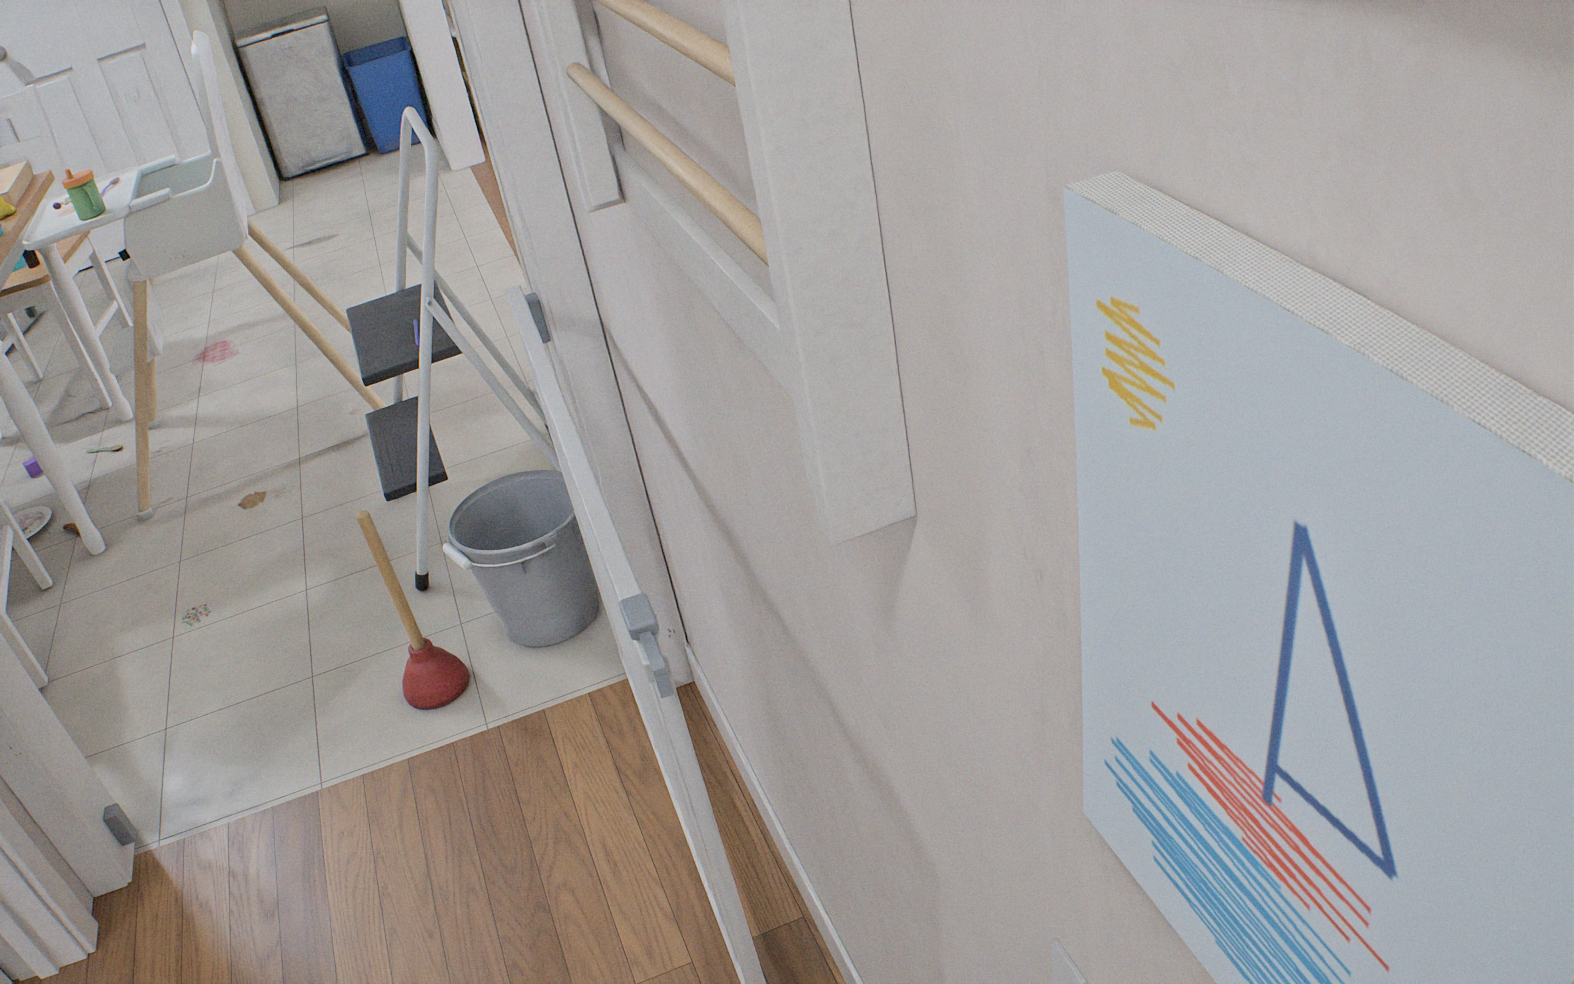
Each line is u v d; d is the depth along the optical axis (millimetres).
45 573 2666
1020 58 389
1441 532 246
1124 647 419
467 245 4019
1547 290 222
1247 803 369
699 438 1250
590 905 1734
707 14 710
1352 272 276
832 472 624
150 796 2049
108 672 2373
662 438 1513
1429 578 254
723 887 1179
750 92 513
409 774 2009
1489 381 236
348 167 5109
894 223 547
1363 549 274
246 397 3342
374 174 4938
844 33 509
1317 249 286
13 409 2519
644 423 1632
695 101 807
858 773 1053
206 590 2564
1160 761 421
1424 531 251
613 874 1775
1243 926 397
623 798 1898
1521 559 225
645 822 1851
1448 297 249
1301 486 290
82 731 2227
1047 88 380
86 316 3181
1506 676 239
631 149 1078
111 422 3379
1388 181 254
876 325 590
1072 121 373
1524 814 245
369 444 2983
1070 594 501
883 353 599
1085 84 358
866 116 533
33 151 3406
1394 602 269
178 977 1710
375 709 2159
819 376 592
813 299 570
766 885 1719
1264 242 305
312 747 2098
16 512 3025
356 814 1948
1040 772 608
